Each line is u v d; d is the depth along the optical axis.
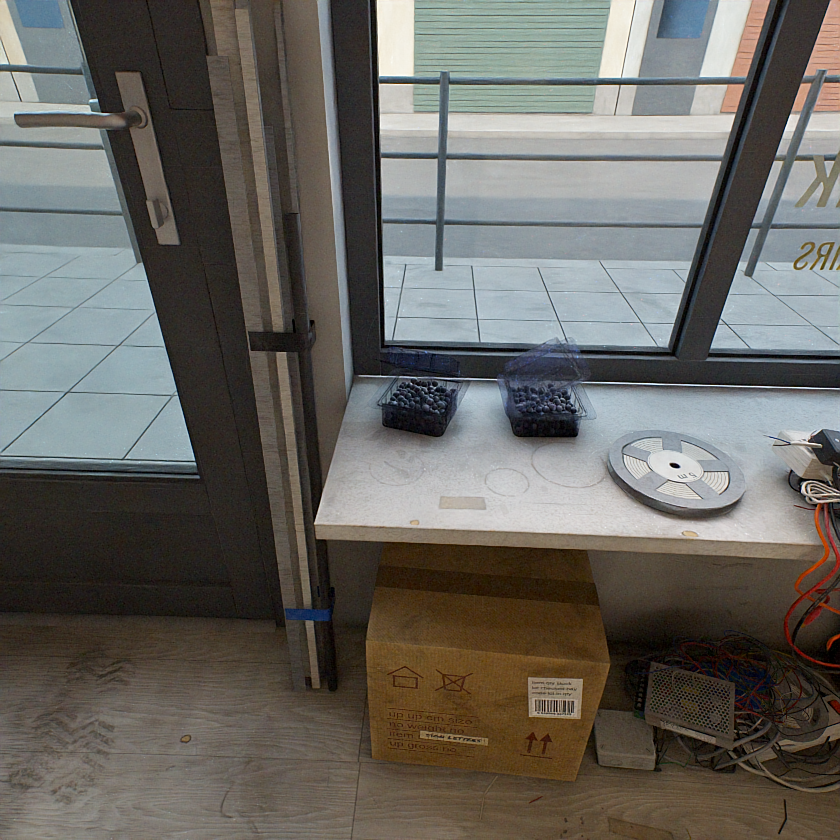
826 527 0.722
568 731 0.976
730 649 1.300
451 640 0.897
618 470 0.813
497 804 1.034
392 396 0.938
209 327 0.926
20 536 1.235
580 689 0.908
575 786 1.060
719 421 0.949
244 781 1.062
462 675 0.919
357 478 0.817
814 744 1.089
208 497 1.133
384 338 1.046
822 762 1.089
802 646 1.292
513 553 1.050
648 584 1.208
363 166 0.868
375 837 0.991
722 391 1.030
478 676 0.917
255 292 0.795
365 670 1.244
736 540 0.724
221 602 1.307
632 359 1.026
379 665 0.927
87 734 1.133
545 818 1.017
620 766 1.077
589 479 0.820
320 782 1.061
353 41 0.783
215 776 1.069
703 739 1.008
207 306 0.906
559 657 0.875
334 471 0.830
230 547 1.207
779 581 1.184
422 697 0.964
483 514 0.757
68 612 1.347
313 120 0.751
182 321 0.923
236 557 1.223
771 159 0.842
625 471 0.811
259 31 0.702
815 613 0.762
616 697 1.201
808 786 1.071
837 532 0.716
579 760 1.023
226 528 1.176
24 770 1.081
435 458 0.858
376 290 0.975
